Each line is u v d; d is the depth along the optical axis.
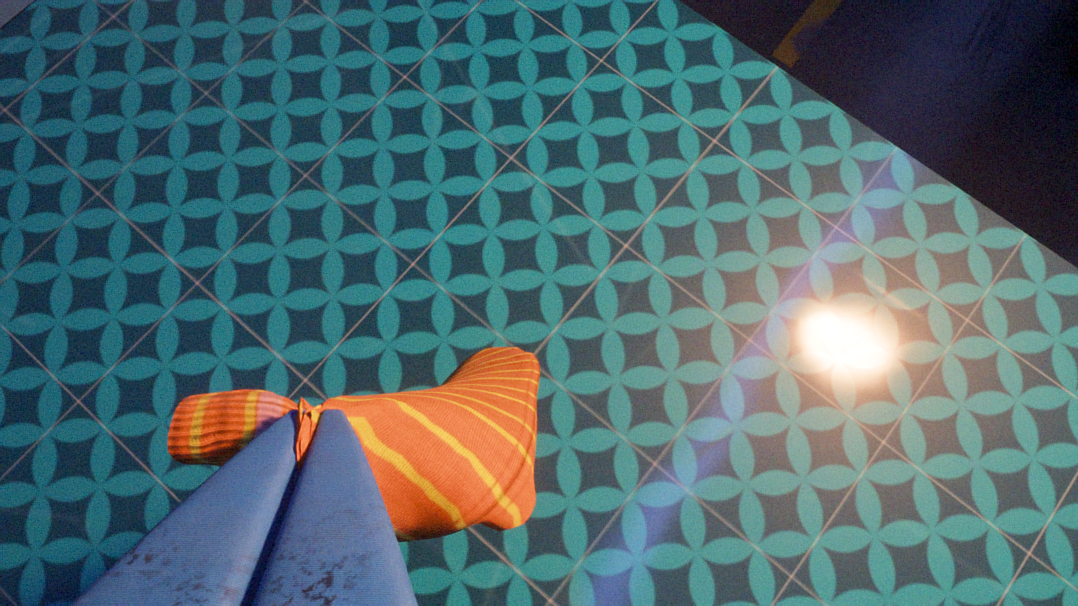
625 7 0.487
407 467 0.159
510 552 0.389
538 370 0.256
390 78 0.472
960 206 0.445
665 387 0.414
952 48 1.451
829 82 1.430
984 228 0.441
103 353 0.421
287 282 0.433
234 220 0.444
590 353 0.420
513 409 0.202
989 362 0.417
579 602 0.382
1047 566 0.386
